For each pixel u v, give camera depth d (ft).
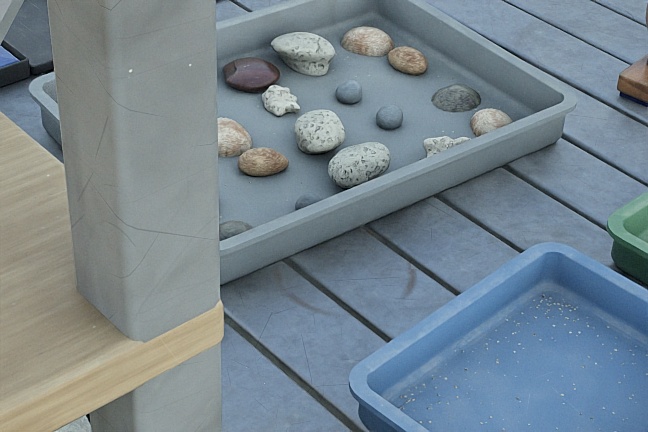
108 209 0.852
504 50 3.051
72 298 0.940
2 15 0.660
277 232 2.460
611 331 2.405
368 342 2.374
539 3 3.508
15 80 3.056
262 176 2.769
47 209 1.026
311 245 2.577
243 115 2.964
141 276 0.877
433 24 3.193
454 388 2.266
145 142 0.818
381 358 2.196
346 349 2.356
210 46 0.816
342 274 2.532
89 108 0.817
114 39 0.764
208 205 0.887
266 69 3.061
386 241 2.639
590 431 2.195
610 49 3.316
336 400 2.250
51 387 0.871
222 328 0.966
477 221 2.707
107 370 0.898
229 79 3.038
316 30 3.280
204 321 0.944
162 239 0.873
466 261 2.581
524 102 3.014
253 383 2.277
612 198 2.777
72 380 0.881
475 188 2.788
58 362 0.885
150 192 0.843
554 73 3.213
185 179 0.859
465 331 2.359
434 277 2.558
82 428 5.379
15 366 0.880
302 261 2.561
